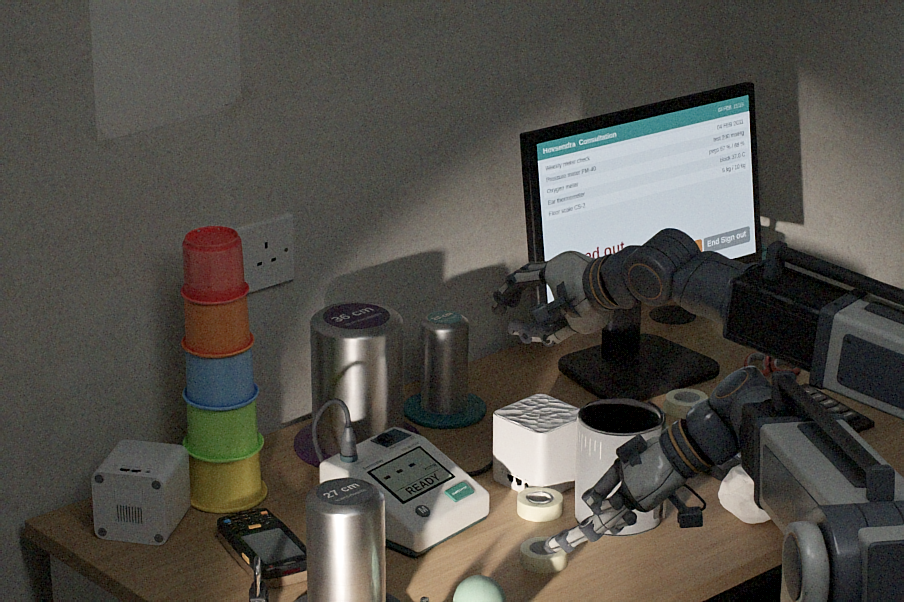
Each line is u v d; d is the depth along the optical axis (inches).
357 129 123.84
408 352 130.91
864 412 127.21
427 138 127.26
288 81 119.93
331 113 122.38
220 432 115.18
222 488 116.29
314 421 115.86
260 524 113.34
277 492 118.65
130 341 118.11
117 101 113.42
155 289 118.19
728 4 139.48
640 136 126.32
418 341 131.17
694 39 138.82
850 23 133.01
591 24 132.90
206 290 112.57
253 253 121.18
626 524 101.05
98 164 113.79
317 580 105.16
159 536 113.41
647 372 130.47
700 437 100.04
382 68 123.76
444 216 129.73
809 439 90.14
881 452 122.87
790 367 132.38
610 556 112.78
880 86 132.54
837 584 79.88
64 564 115.68
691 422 100.31
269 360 124.43
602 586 110.18
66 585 116.06
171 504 113.65
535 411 118.92
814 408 90.25
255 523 113.38
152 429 120.63
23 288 113.01
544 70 131.53
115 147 114.15
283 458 122.08
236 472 116.14
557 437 117.28
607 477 102.70
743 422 96.09
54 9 109.69
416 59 125.13
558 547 102.30
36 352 114.57
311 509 104.13
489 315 134.23
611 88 135.43
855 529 80.36
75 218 113.82
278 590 109.77
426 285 130.34
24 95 109.97
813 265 96.39
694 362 131.69
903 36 130.46
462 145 129.09
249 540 111.96
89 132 112.92
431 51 125.65
